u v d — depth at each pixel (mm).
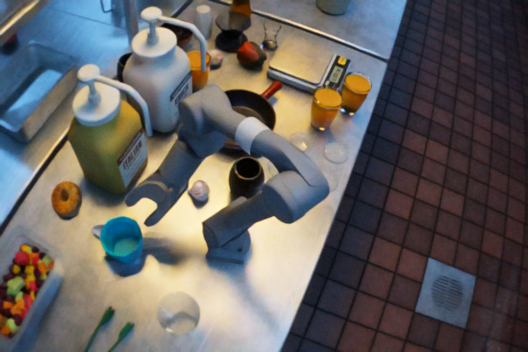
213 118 643
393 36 1502
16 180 998
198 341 848
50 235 931
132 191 812
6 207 951
